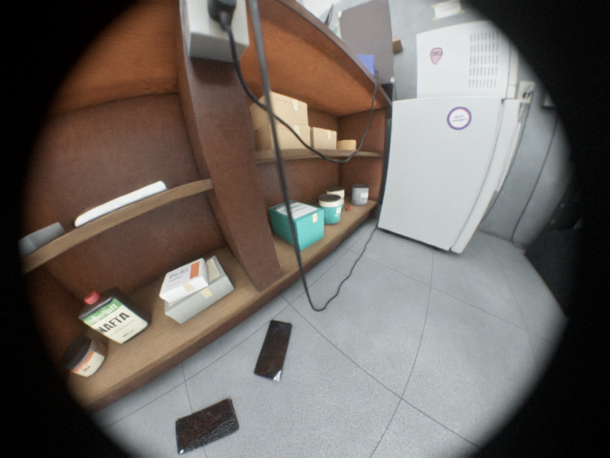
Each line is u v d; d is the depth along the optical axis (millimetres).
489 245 454
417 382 167
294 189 708
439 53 194
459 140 288
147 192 142
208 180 170
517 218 364
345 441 110
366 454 83
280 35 144
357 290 431
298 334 325
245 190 209
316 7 496
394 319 315
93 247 186
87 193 153
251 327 347
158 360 151
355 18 234
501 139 181
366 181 824
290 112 267
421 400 135
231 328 338
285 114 259
